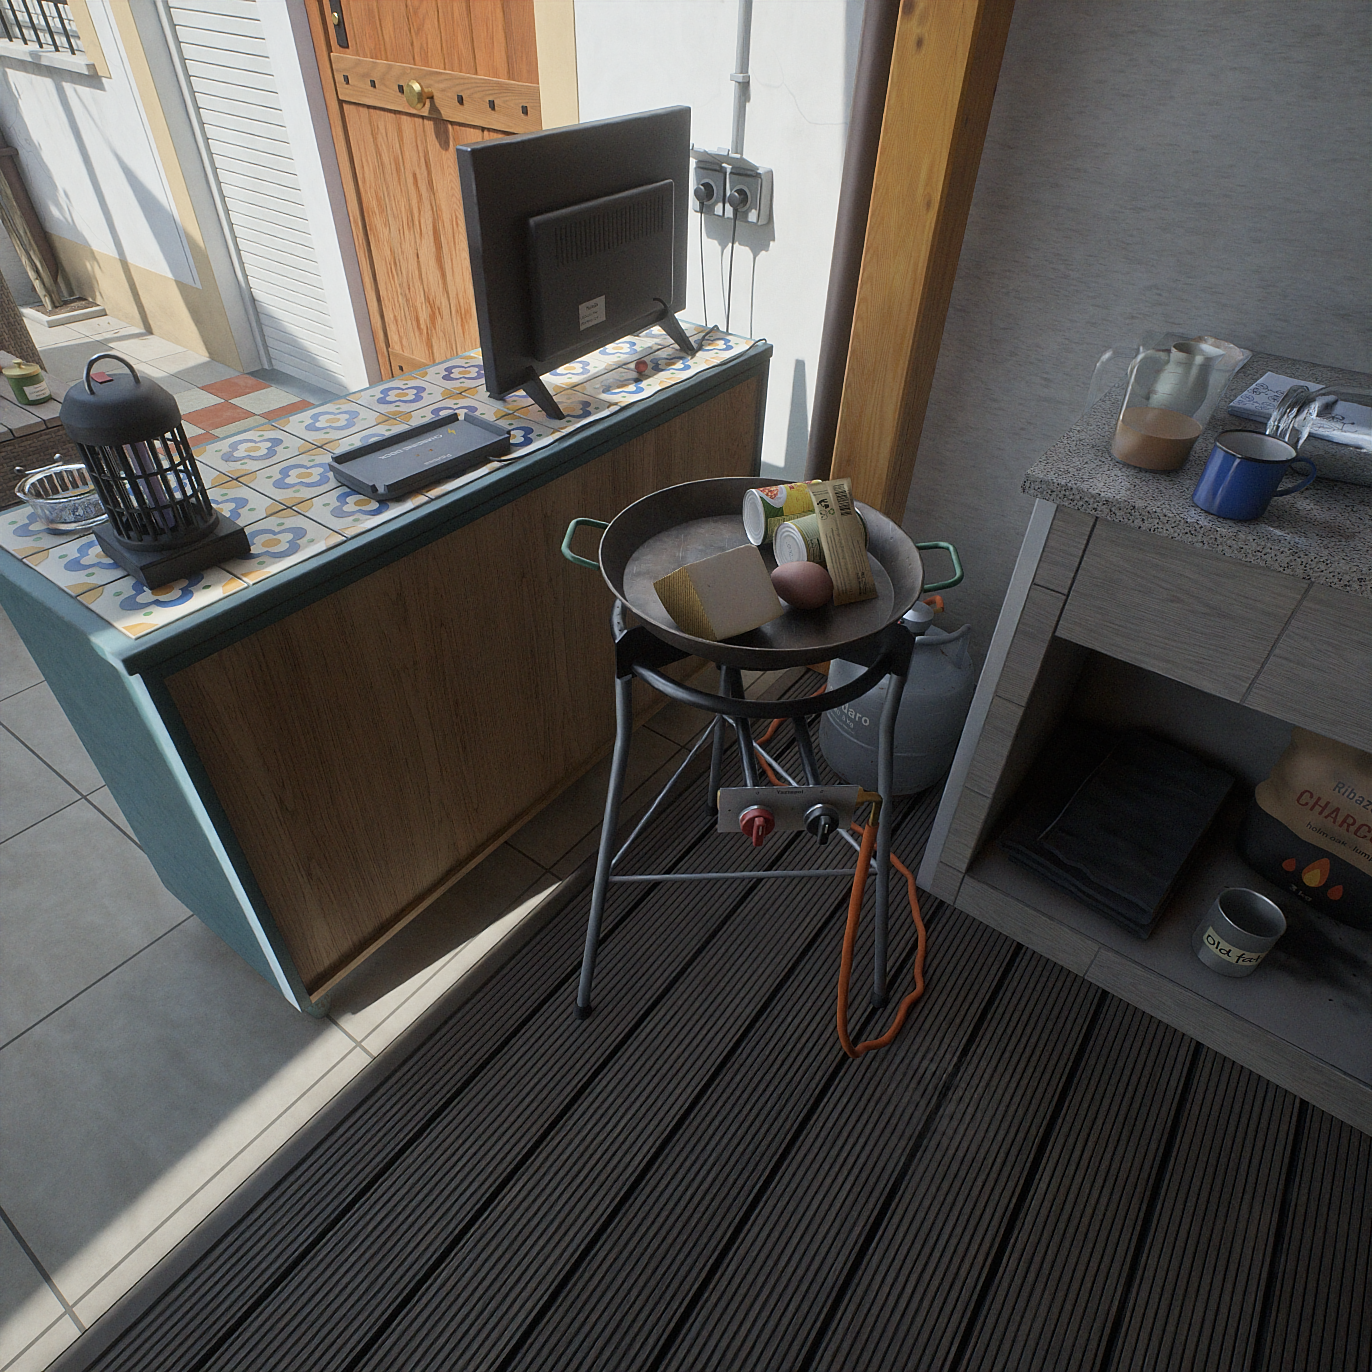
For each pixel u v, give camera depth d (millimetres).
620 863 1771
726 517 1278
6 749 1966
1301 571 1028
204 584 1046
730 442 1793
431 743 1418
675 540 1225
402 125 2553
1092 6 1444
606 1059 1464
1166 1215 1310
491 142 1209
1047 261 1663
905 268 1607
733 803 945
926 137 1480
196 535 1050
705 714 2122
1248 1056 1470
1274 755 1758
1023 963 1623
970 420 1904
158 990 1534
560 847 1797
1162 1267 1259
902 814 1894
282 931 1319
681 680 2046
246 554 1098
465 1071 1438
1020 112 1572
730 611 1010
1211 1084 1463
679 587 1022
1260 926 1511
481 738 1519
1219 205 1473
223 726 1089
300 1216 1274
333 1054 1454
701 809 1888
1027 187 1623
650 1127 1379
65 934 1614
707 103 1903
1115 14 1433
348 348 3136
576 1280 1223
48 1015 1496
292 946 1349
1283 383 1382
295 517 1172
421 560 1241
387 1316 1186
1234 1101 1444
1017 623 1314
